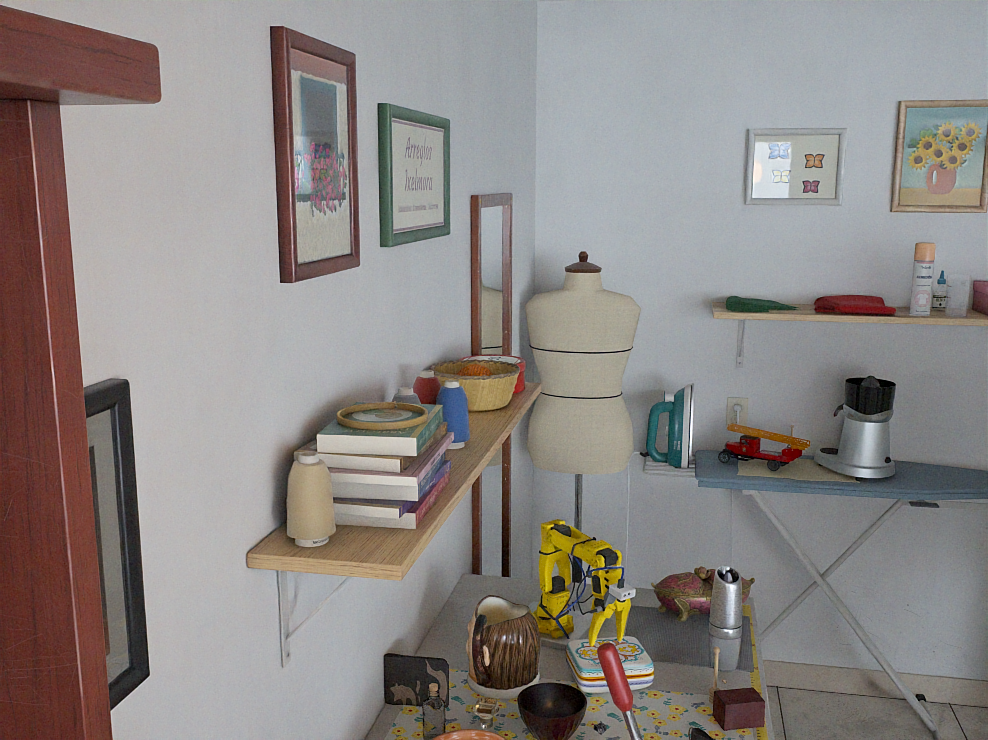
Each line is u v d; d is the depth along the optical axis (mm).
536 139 3242
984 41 2924
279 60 1209
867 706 3295
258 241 1198
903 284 3101
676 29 3089
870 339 3153
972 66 2943
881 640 3336
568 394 2975
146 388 963
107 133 882
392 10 1681
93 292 871
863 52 2995
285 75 1212
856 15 2979
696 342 3266
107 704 406
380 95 1636
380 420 1359
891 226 3075
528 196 3141
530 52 3069
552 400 3002
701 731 1539
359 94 1535
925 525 3232
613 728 1713
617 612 1881
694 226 3194
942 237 3051
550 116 3218
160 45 963
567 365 2933
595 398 2964
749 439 3071
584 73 3170
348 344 1531
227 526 1147
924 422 3169
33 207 351
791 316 2925
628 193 3216
